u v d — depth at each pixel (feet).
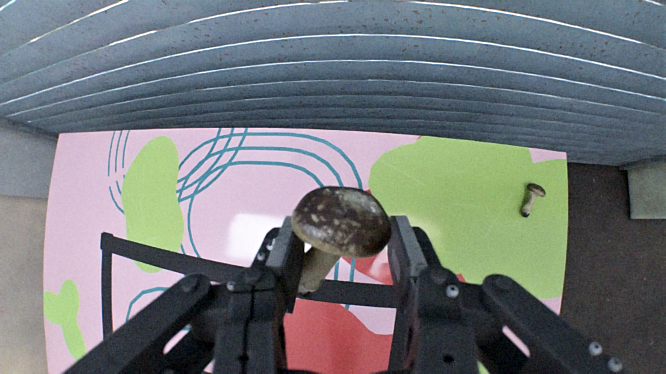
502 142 2.840
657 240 3.024
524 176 1.283
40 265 2.918
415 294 0.237
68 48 1.090
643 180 2.891
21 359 2.349
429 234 1.306
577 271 3.197
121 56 1.272
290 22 1.145
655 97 1.242
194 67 1.515
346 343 1.277
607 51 0.964
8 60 1.061
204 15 1.054
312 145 1.425
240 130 1.482
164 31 1.130
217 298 0.230
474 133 2.636
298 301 1.331
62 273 1.531
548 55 1.149
